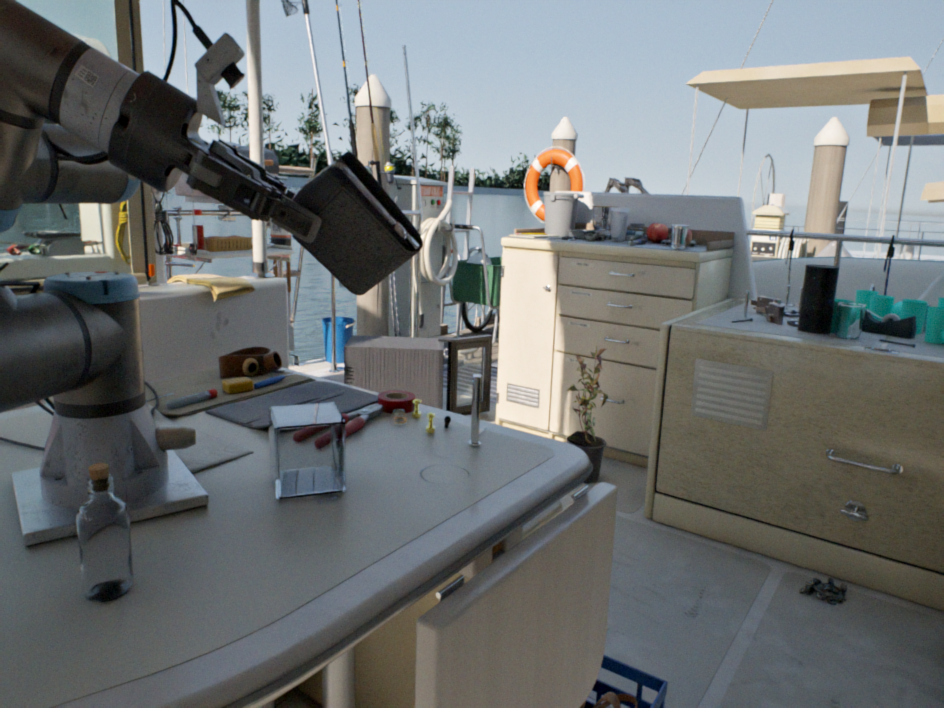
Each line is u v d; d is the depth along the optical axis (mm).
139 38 1623
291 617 563
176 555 649
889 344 2153
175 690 477
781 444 2225
